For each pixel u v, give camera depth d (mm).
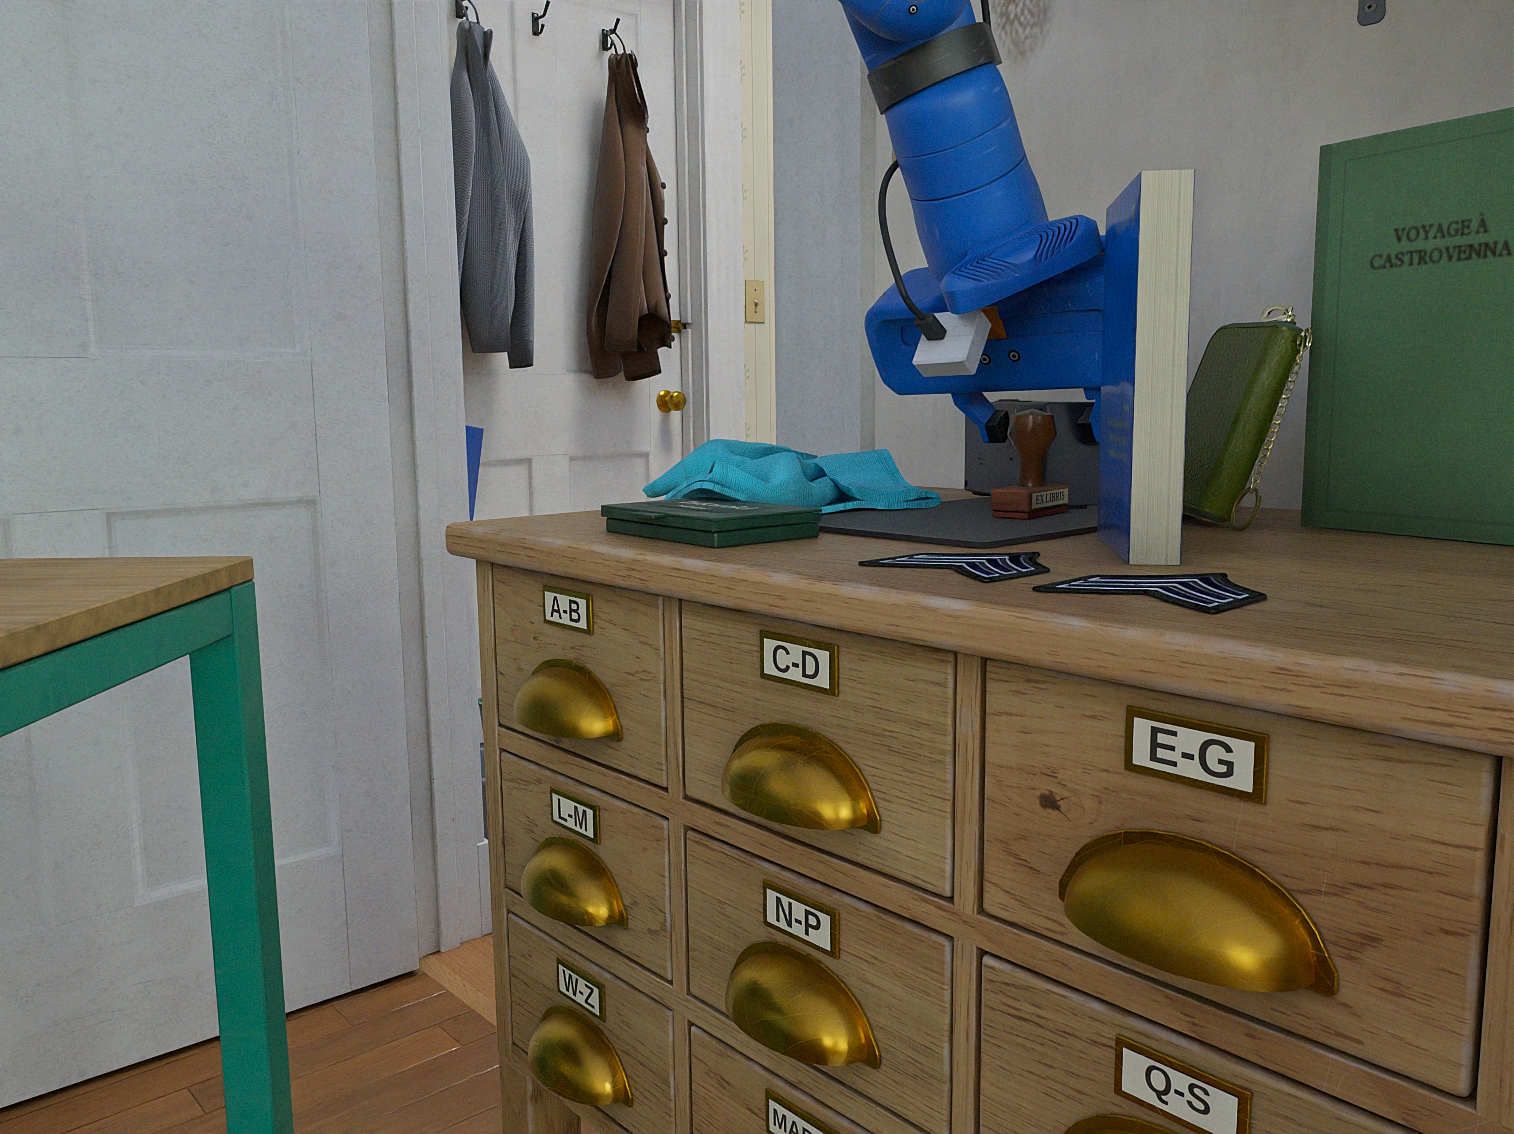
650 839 658
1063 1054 461
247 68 1657
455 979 1925
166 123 1598
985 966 486
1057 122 929
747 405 3273
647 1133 691
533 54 2829
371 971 1896
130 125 1571
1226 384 707
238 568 752
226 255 1663
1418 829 355
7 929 1567
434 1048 1727
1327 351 672
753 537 636
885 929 528
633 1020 690
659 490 838
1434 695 333
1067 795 448
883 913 529
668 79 3097
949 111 636
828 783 527
